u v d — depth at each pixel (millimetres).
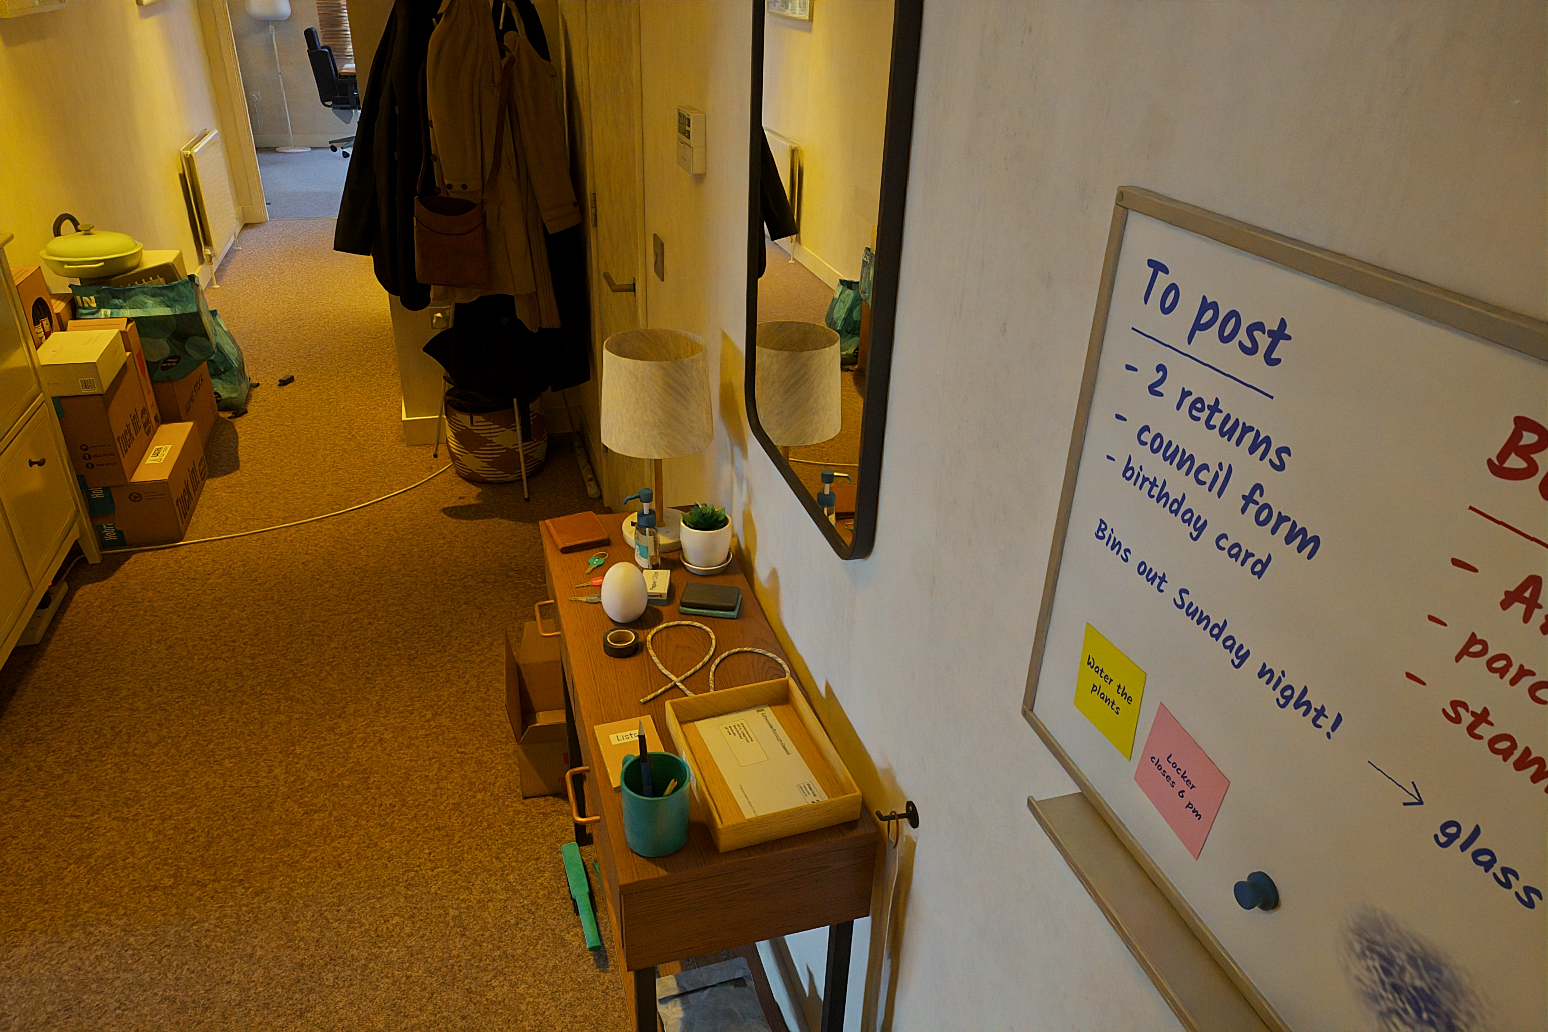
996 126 866
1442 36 478
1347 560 552
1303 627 588
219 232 5963
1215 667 663
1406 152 502
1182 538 680
